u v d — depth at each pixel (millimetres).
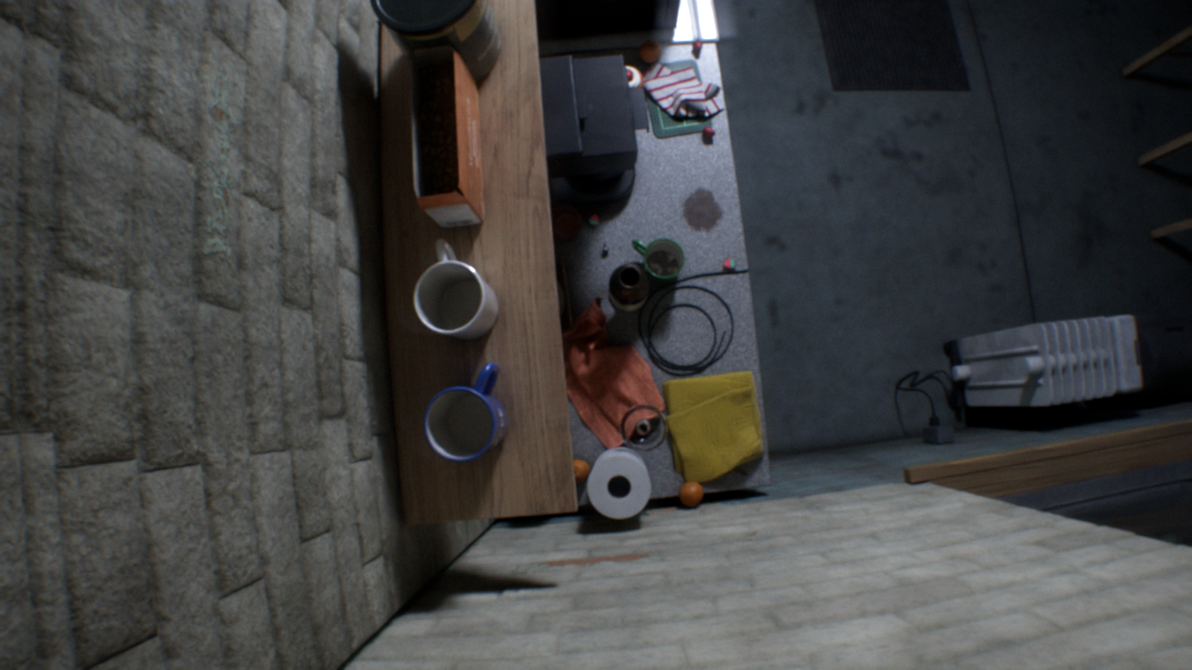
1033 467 1296
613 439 1402
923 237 2346
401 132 847
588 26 1462
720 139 1449
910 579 691
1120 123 2380
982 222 2350
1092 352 1732
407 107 850
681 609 701
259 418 500
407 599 795
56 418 286
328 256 671
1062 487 1279
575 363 1384
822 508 1186
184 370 401
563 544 1117
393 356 828
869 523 1016
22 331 269
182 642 357
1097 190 2360
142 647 321
